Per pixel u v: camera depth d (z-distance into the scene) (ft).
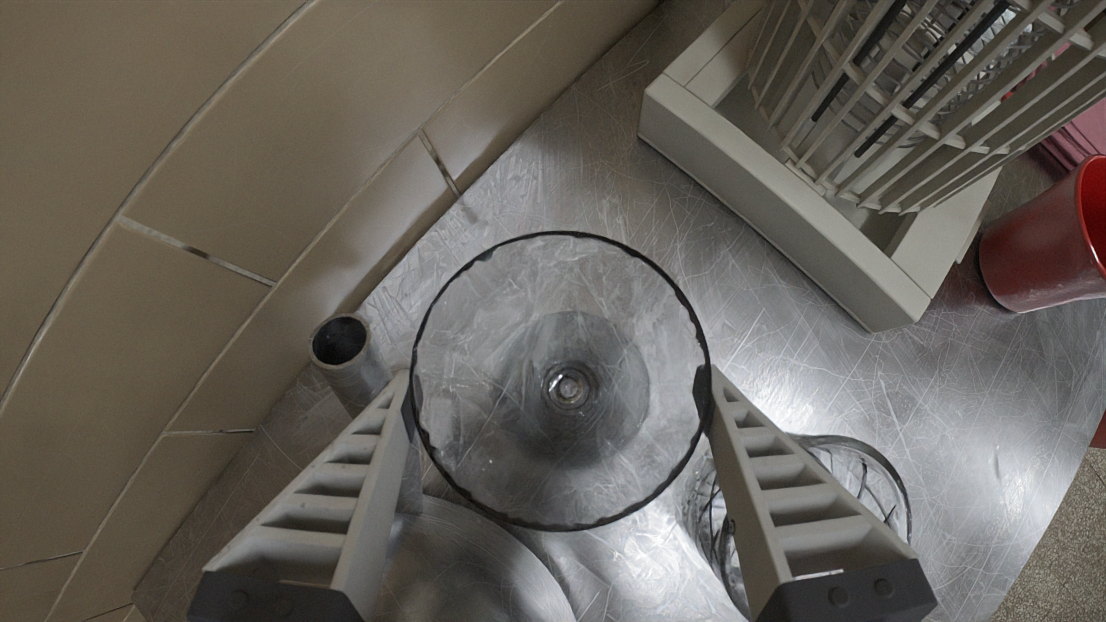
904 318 0.808
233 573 0.340
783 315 0.969
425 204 0.994
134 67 0.356
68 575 0.696
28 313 0.398
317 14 0.487
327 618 0.302
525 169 1.051
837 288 0.919
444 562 0.644
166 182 0.473
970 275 0.956
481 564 0.679
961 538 0.860
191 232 0.551
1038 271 0.771
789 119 1.013
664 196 1.024
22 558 0.556
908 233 0.810
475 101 0.870
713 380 0.515
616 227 1.018
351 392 0.560
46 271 0.395
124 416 0.633
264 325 0.815
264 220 0.652
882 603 0.292
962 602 0.834
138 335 0.572
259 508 0.961
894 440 0.911
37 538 0.573
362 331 0.577
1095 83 0.385
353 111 0.650
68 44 0.288
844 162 0.839
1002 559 0.841
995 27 1.063
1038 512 0.850
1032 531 0.844
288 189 0.651
